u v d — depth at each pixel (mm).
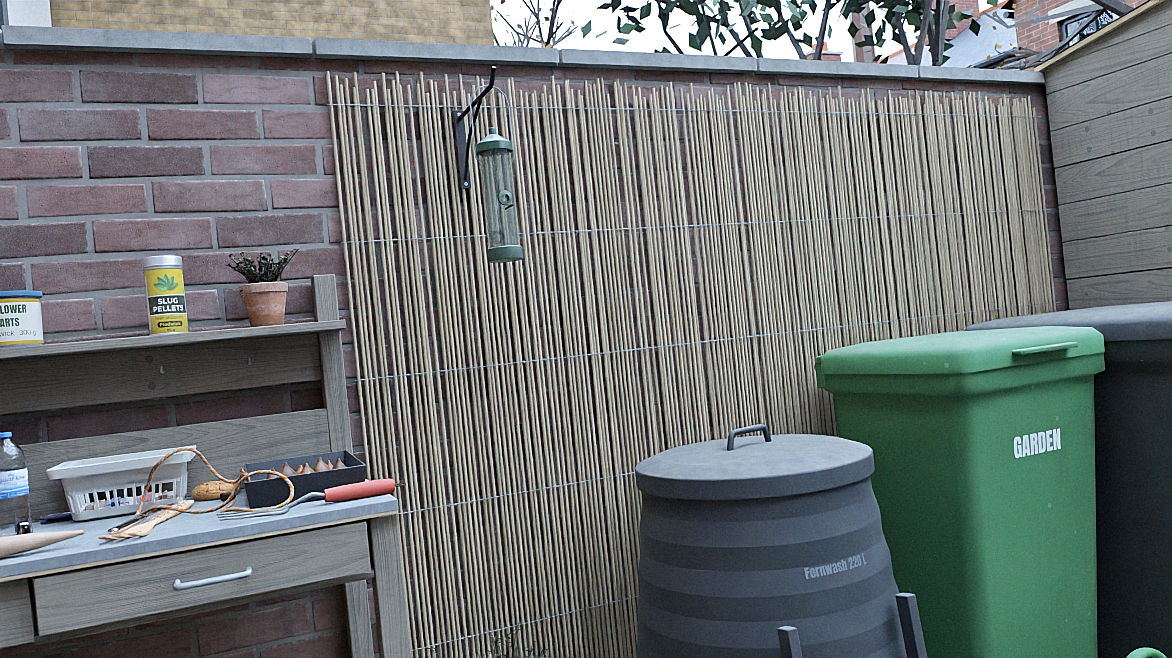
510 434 1998
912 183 2528
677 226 2196
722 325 2246
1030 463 1901
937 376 1849
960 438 1837
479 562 1954
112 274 1701
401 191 1939
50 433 1644
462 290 1967
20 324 1527
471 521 1951
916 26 4201
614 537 2092
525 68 2073
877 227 2468
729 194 2270
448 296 1953
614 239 2127
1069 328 1977
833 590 1587
